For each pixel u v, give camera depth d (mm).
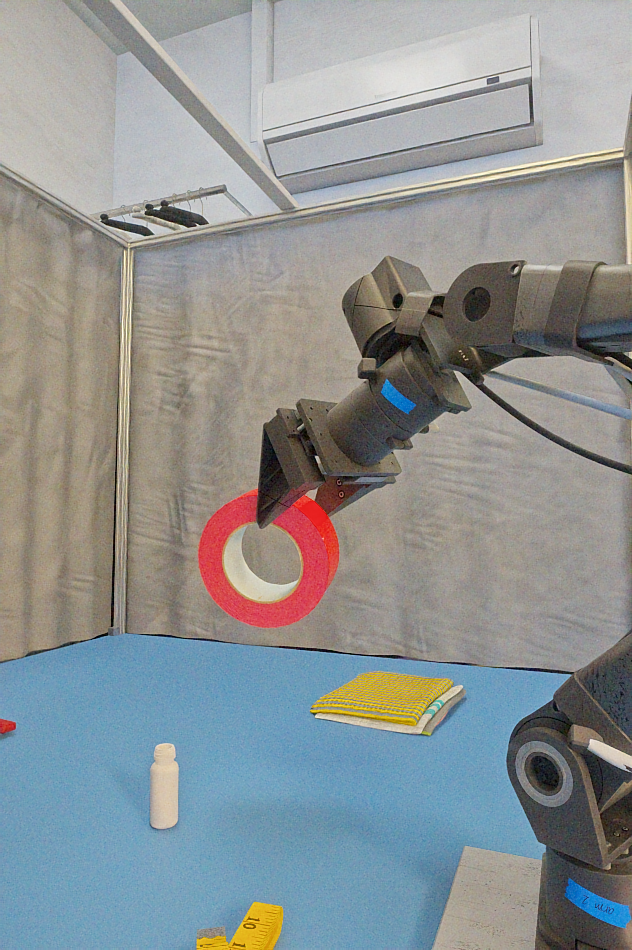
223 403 1399
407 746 753
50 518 1289
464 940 388
